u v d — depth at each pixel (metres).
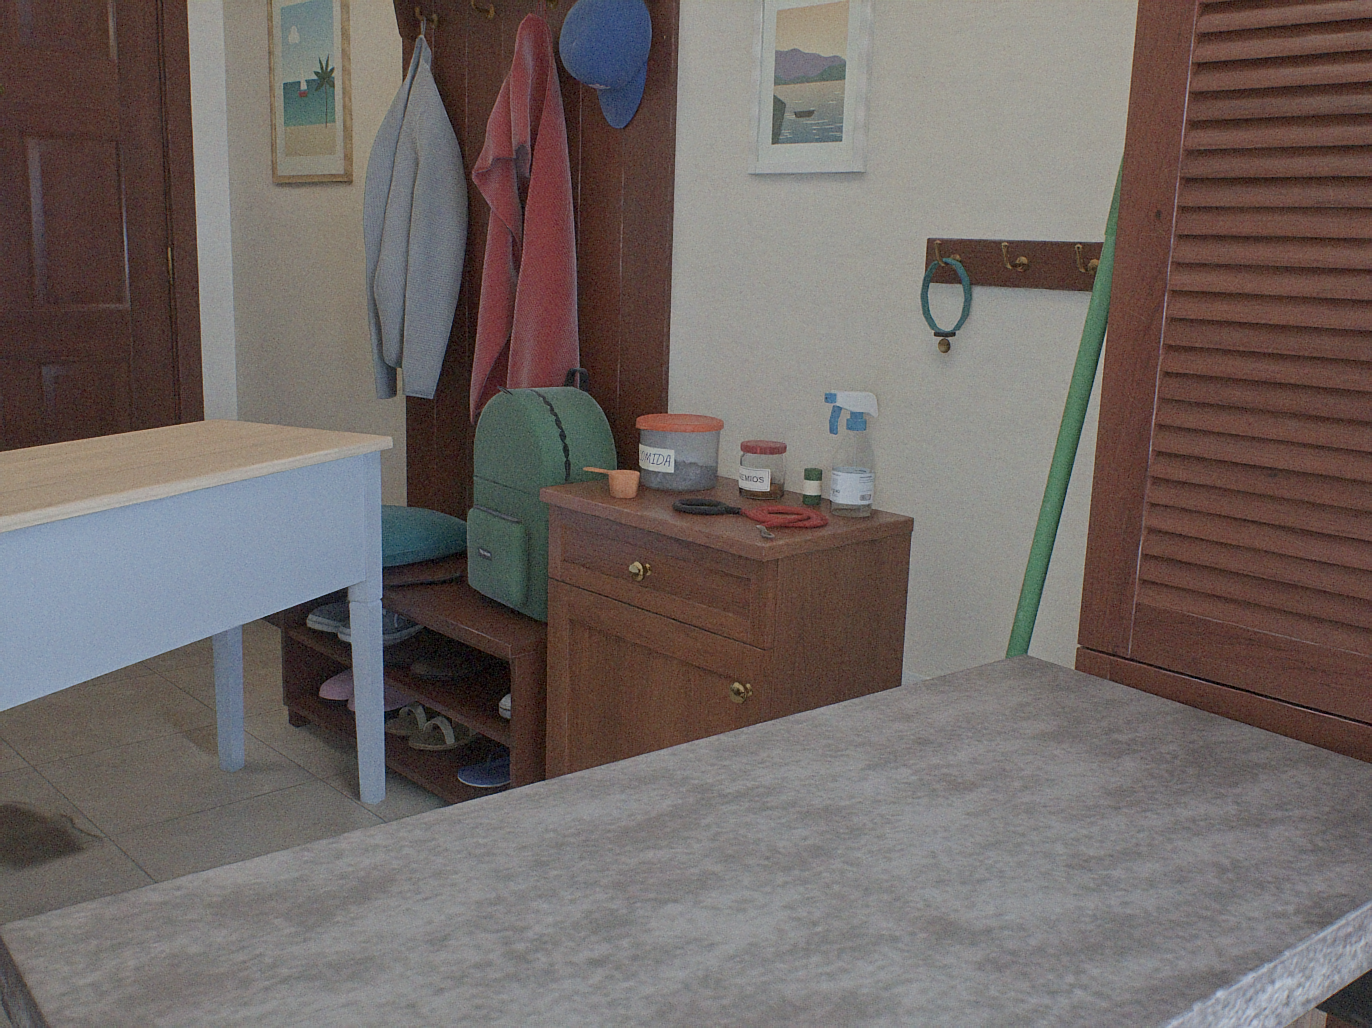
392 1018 0.725
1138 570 1.327
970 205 2.031
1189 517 1.290
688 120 2.458
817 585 2.041
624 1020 0.730
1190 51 1.228
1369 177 1.141
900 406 2.173
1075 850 0.957
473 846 0.932
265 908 0.837
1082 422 1.409
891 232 2.146
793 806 1.016
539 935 0.816
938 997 0.763
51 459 2.266
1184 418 1.277
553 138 2.643
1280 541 1.224
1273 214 1.200
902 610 2.203
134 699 3.322
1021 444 2.012
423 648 2.914
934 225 2.083
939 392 2.112
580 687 2.347
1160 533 1.317
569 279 2.673
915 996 0.763
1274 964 0.815
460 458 3.119
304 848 0.920
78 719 3.176
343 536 2.570
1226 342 1.237
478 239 2.965
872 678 2.178
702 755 1.110
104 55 3.605
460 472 3.126
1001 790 1.059
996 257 1.989
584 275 2.706
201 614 2.232
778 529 2.047
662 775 1.066
